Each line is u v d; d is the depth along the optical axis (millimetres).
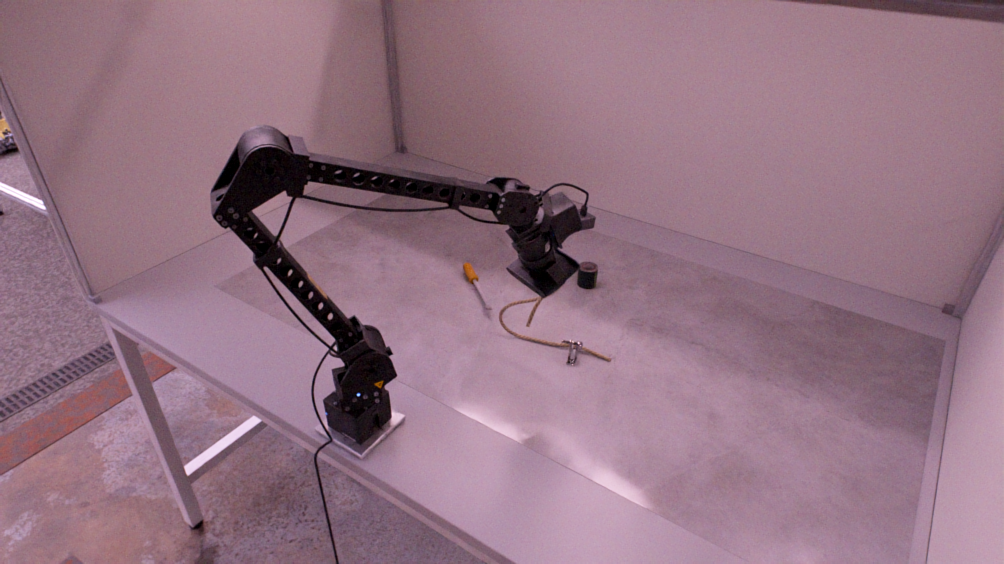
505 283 1609
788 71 1481
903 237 1506
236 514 2061
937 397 1286
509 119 1979
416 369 1343
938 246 1475
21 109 1319
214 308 1518
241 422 2386
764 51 1490
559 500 1078
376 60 2082
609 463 1142
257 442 2306
